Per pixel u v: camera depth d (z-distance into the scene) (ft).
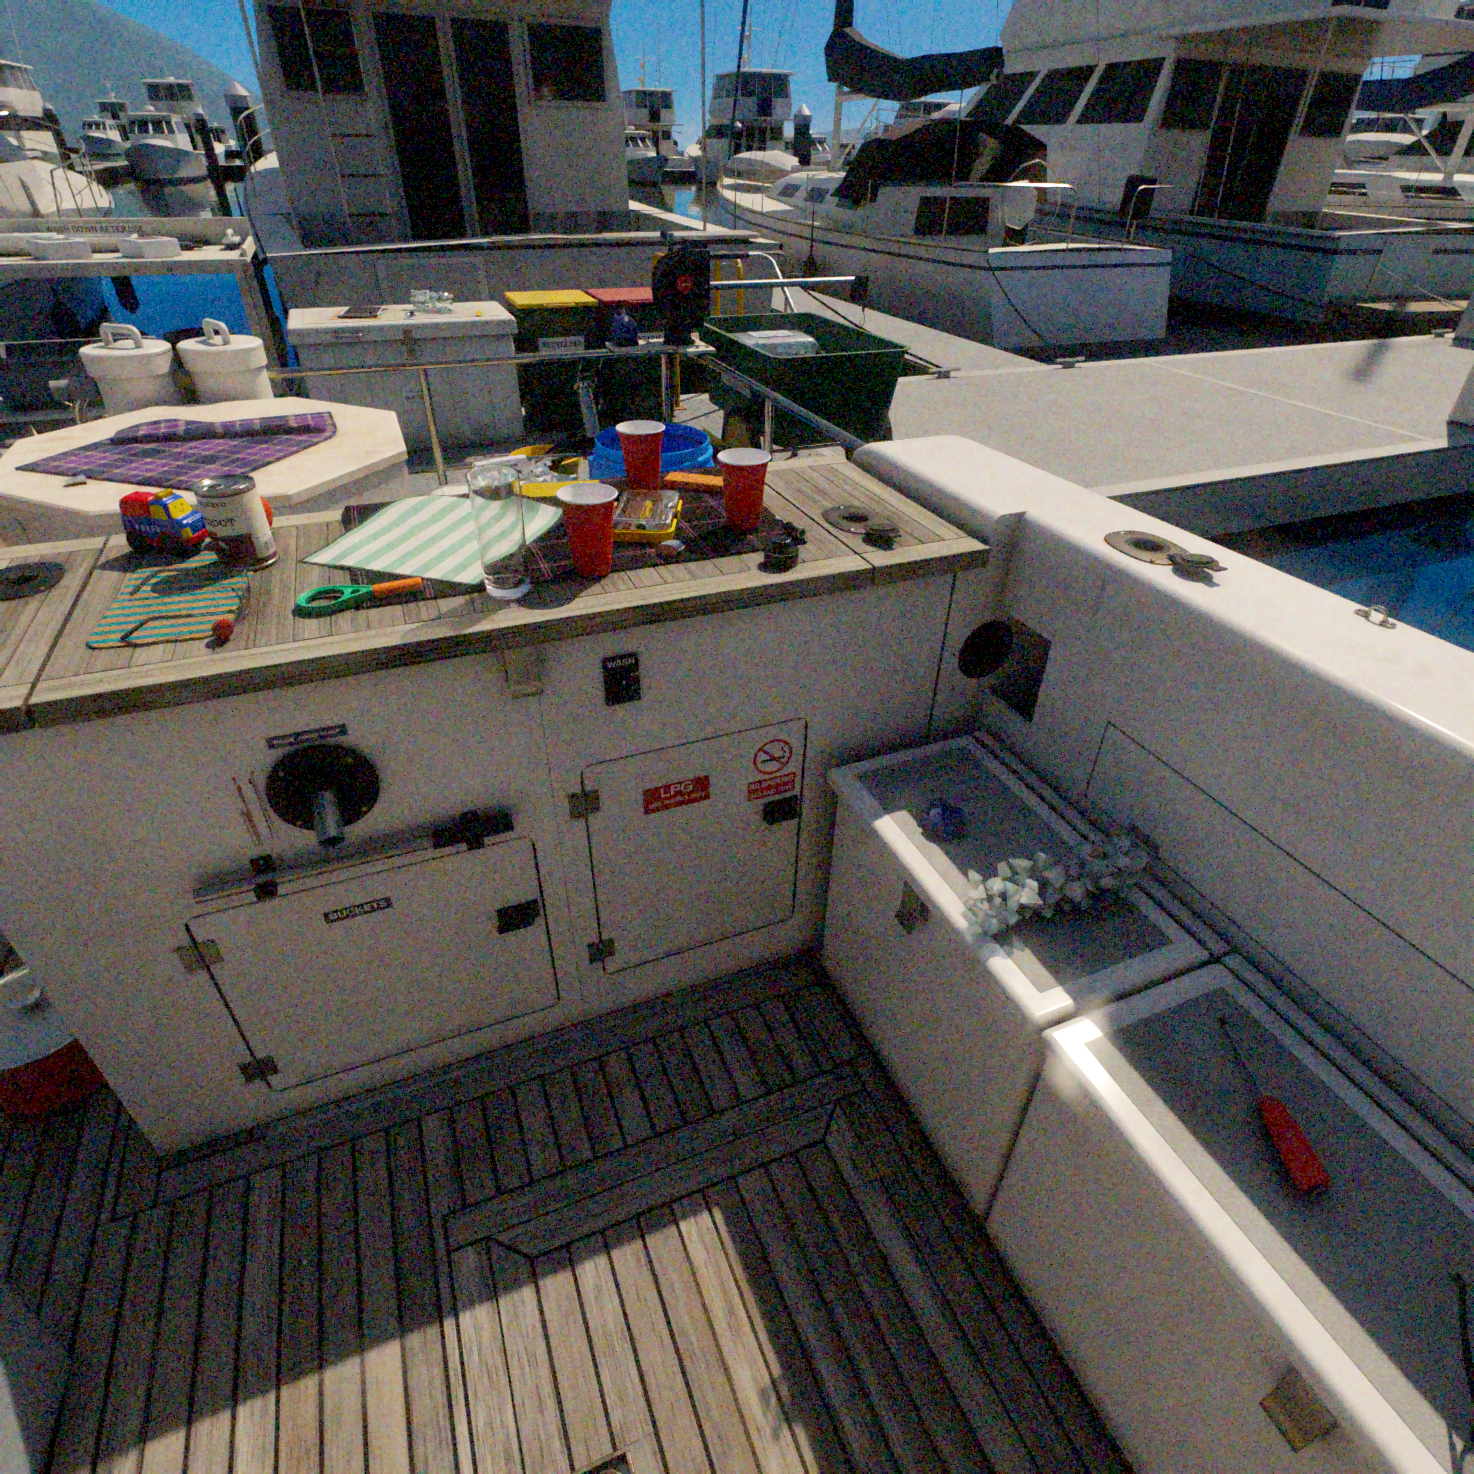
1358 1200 2.712
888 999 4.611
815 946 5.570
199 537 3.910
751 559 4.043
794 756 4.572
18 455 5.546
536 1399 3.541
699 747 4.282
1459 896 2.722
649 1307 3.827
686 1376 3.621
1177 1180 2.757
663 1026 5.045
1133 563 3.754
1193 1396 2.950
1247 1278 2.524
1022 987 3.381
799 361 10.760
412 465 13.579
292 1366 3.618
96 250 11.974
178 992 3.860
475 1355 3.663
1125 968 3.470
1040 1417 3.521
